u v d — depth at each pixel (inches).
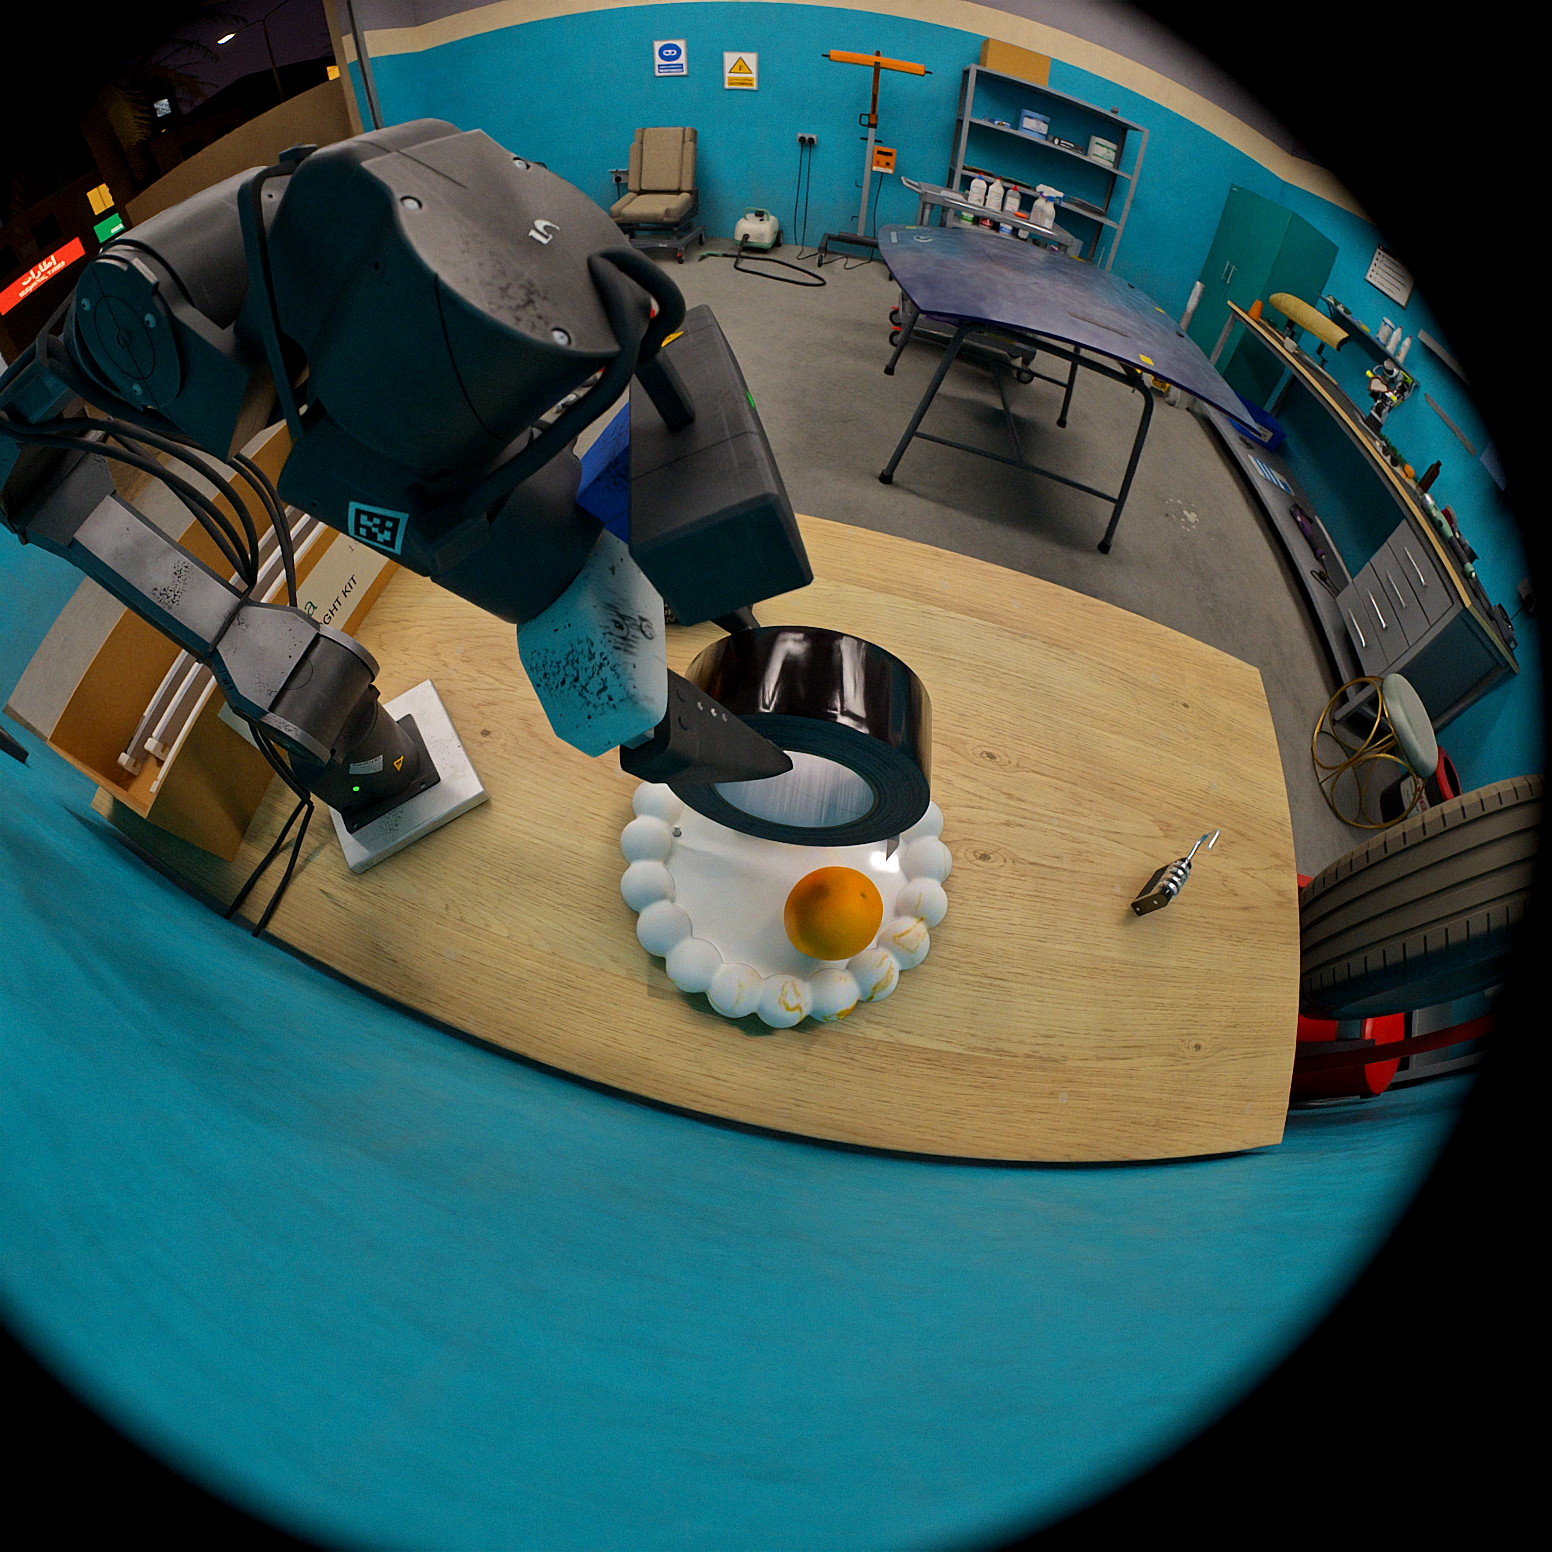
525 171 2.98
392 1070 9.30
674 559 4.19
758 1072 14.49
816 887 13.77
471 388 3.41
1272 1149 10.59
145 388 3.74
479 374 3.27
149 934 8.97
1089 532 67.57
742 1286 4.42
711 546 4.08
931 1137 13.08
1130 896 15.71
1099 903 15.76
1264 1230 3.66
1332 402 40.71
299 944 16.52
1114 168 61.30
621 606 6.36
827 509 69.11
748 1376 2.63
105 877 10.90
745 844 16.78
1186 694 19.26
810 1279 4.78
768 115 93.90
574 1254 4.46
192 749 15.33
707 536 4.00
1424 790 32.92
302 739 12.99
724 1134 13.45
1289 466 75.65
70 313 2.92
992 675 20.05
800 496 70.42
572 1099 12.90
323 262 2.76
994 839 17.15
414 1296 2.76
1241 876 15.32
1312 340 53.42
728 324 98.02
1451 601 23.26
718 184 118.65
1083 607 21.55
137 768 19.62
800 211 120.54
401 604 23.03
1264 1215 4.34
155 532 10.40
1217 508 72.86
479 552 5.66
